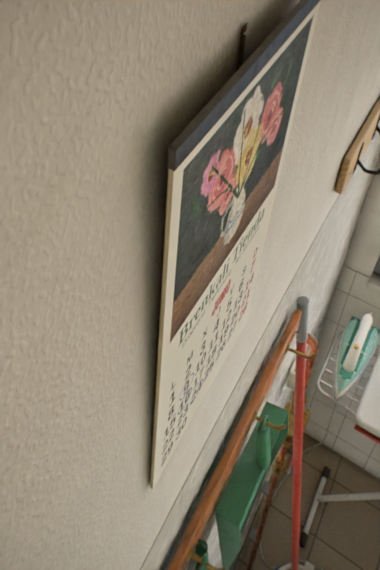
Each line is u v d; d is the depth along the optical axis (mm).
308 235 995
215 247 456
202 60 343
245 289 640
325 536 2363
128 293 365
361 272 1959
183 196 345
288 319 1156
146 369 452
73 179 261
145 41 277
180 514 811
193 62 333
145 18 270
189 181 345
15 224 235
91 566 506
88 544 476
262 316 865
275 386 1386
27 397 295
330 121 790
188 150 321
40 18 208
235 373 827
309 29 465
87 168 268
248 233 546
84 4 227
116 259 331
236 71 395
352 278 1986
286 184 682
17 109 213
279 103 468
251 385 1010
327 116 758
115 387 404
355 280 1984
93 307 326
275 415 1129
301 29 444
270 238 711
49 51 218
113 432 434
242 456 1075
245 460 1069
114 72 262
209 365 615
